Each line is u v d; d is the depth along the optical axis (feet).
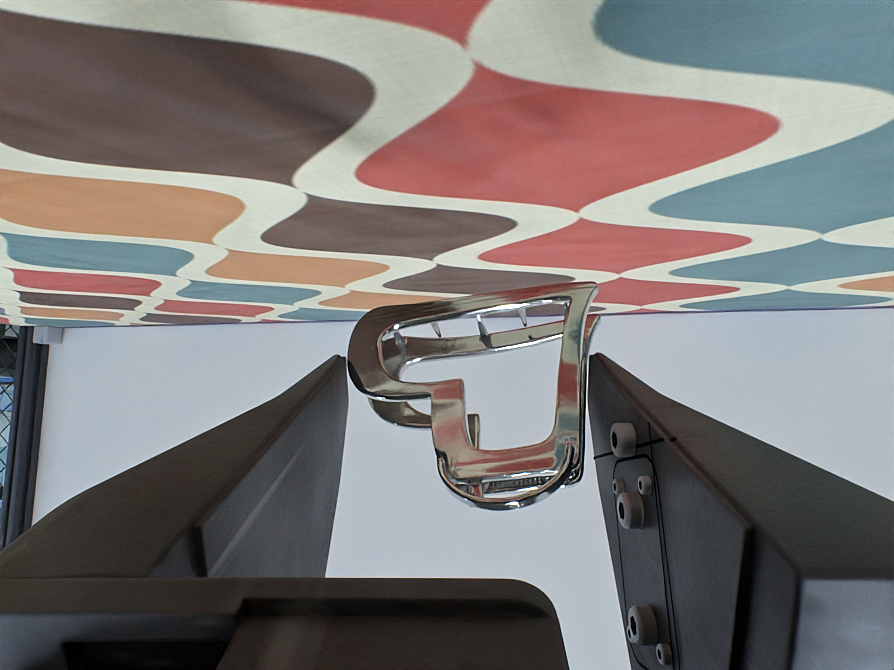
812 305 1.199
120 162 0.566
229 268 1.026
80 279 1.179
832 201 0.608
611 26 0.339
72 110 0.465
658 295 1.143
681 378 1.321
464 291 1.166
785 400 1.241
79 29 0.361
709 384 1.298
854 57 0.363
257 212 0.704
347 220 0.724
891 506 0.232
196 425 1.847
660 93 0.409
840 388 1.206
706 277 0.974
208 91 0.427
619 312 1.365
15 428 2.076
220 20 0.346
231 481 0.262
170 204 0.687
